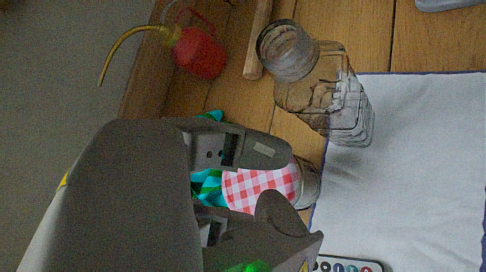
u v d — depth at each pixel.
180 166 0.071
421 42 0.255
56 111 0.381
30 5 0.341
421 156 0.230
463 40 0.231
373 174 0.254
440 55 0.241
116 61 0.456
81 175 0.053
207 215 0.145
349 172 0.270
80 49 0.401
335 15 0.331
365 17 0.303
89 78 0.419
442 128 0.225
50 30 0.362
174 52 0.389
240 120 0.386
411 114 0.245
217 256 0.069
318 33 0.341
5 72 0.327
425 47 0.252
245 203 0.225
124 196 0.052
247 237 0.083
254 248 0.077
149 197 0.055
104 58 0.436
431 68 0.243
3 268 0.346
